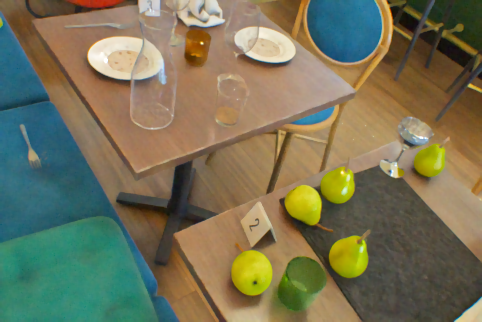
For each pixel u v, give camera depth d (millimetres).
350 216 920
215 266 778
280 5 3220
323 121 1596
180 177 1545
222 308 726
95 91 1039
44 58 2247
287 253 828
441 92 2812
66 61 1096
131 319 881
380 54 1556
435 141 2427
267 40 1355
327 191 904
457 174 2264
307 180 974
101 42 1151
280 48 1336
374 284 814
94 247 985
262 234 803
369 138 2327
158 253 1567
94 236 995
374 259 854
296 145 2169
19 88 1382
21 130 1263
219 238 821
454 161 2335
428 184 1046
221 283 757
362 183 997
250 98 1142
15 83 1395
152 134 977
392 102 2614
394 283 825
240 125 1059
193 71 1174
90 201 1141
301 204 839
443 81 2917
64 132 1293
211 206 1799
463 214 999
